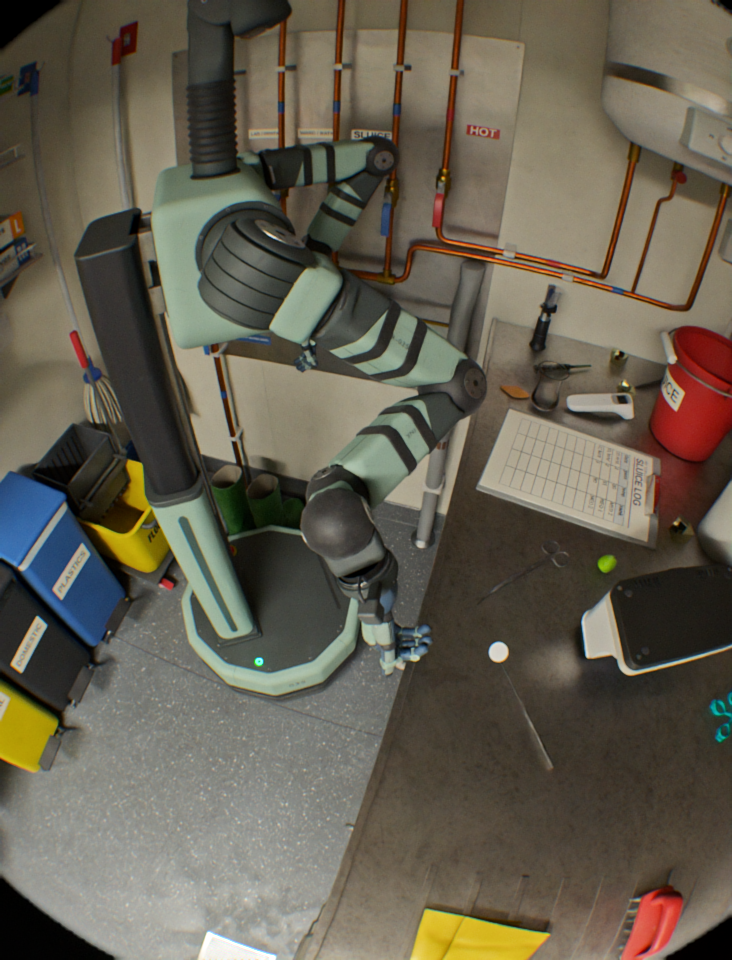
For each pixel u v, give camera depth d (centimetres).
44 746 107.0
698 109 41.7
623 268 99.9
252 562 143.1
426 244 109.9
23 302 112.3
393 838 44.1
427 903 38.0
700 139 44.6
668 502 80.5
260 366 151.4
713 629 50.6
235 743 126.2
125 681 134.8
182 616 153.9
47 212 102.7
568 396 99.3
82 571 127.2
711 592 54.2
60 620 125.6
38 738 104.6
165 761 118.6
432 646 61.8
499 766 50.6
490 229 103.0
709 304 97.8
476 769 50.4
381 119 89.7
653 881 36.4
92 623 134.2
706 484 84.1
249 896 91.5
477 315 120.0
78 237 125.6
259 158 71.7
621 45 46.6
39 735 105.3
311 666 122.4
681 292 98.6
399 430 57.1
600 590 68.2
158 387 67.5
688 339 86.5
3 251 87.8
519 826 45.0
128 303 56.4
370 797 47.1
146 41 77.6
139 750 119.5
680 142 49.3
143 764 116.5
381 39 75.0
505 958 30.0
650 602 53.4
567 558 72.0
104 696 129.8
